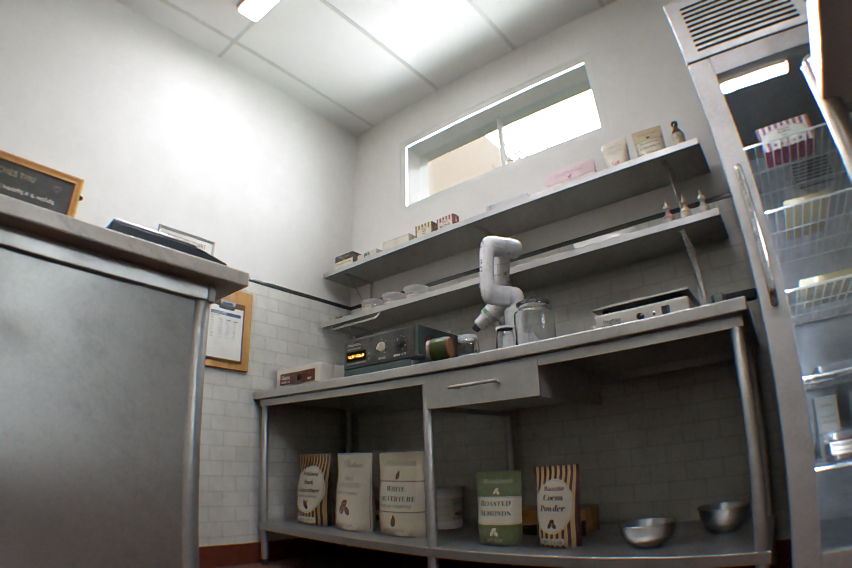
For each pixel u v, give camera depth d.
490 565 2.205
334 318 3.126
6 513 0.536
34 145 1.823
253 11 2.407
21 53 1.785
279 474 2.532
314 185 3.240
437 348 1.803
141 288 0.806
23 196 1.754
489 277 1.896
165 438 0.779
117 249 0.738
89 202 2.016
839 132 0.362
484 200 2.761
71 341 0.686
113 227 0.756
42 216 0.637
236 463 2.349
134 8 2.315
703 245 1.947
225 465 2.298
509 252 1.961
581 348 1.508
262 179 2.898
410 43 2.827
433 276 2.868
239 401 2.456
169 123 2.440
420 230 2.742
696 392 1.835
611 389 2.069
